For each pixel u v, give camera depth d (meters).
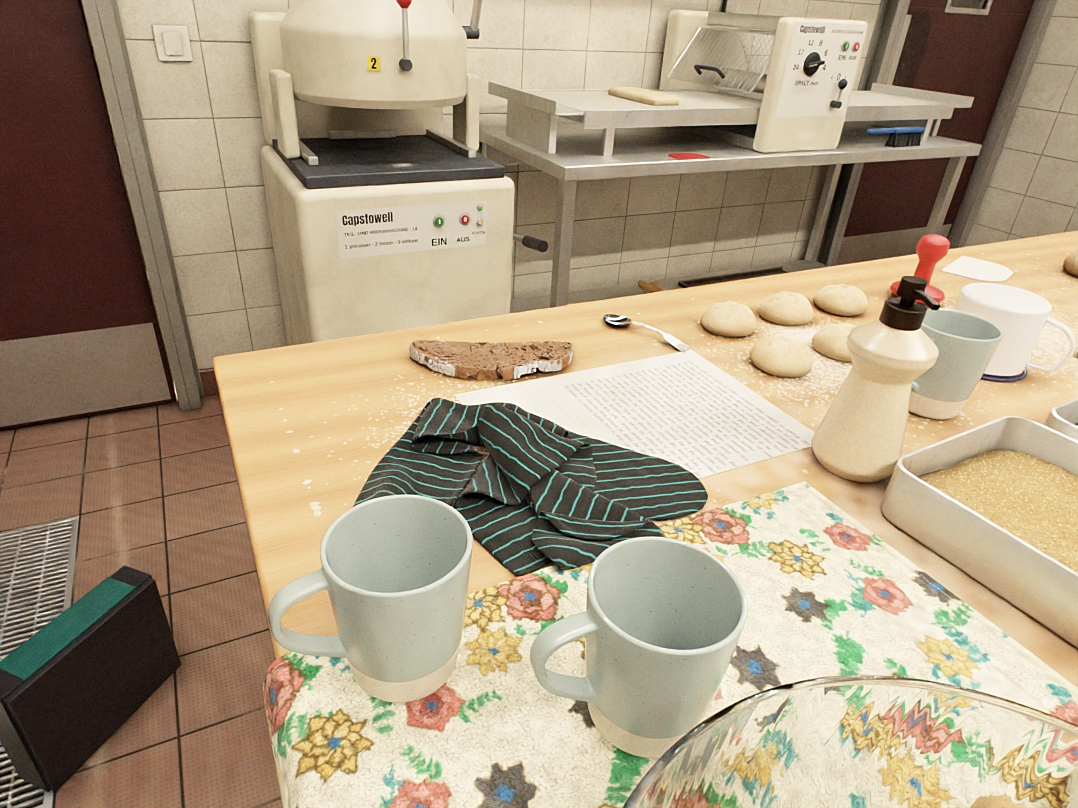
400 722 0.377
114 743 1.302
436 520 0.396
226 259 2.225
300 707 0.381
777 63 2.071
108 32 1.761
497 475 0.567
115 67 1.801
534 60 2.361
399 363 0.749
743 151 2.217
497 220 1.882
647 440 0.640
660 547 0.375
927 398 0.688
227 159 2.090
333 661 0.408
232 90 2.011
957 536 0.503
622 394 0.713
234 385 0.691
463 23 2.204
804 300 0.896
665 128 2.553
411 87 1.665
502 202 1.864
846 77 2.190
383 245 1.773
